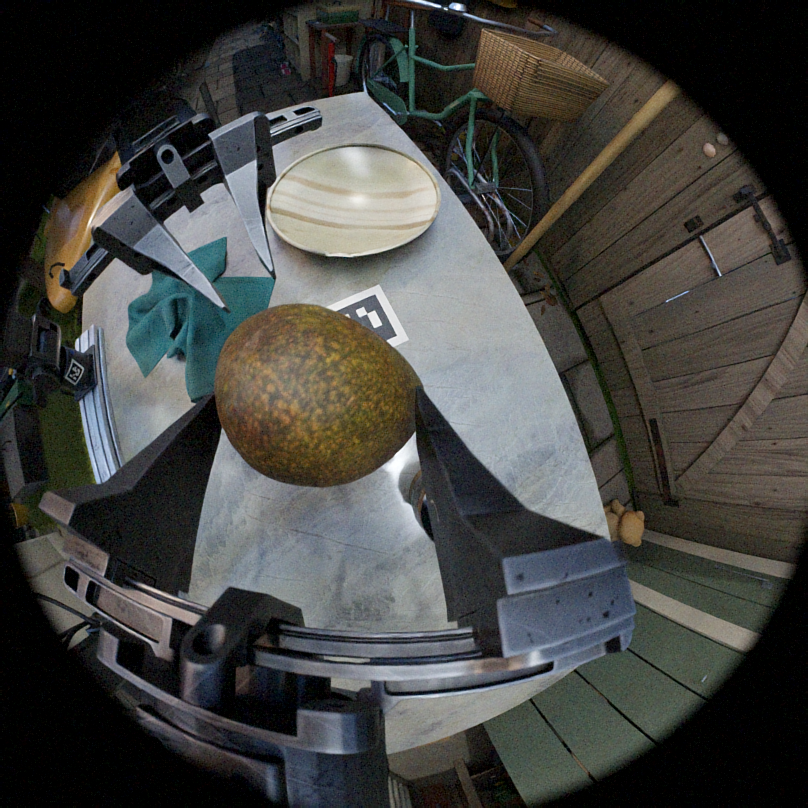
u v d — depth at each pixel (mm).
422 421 92
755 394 463
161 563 65
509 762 361
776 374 366
